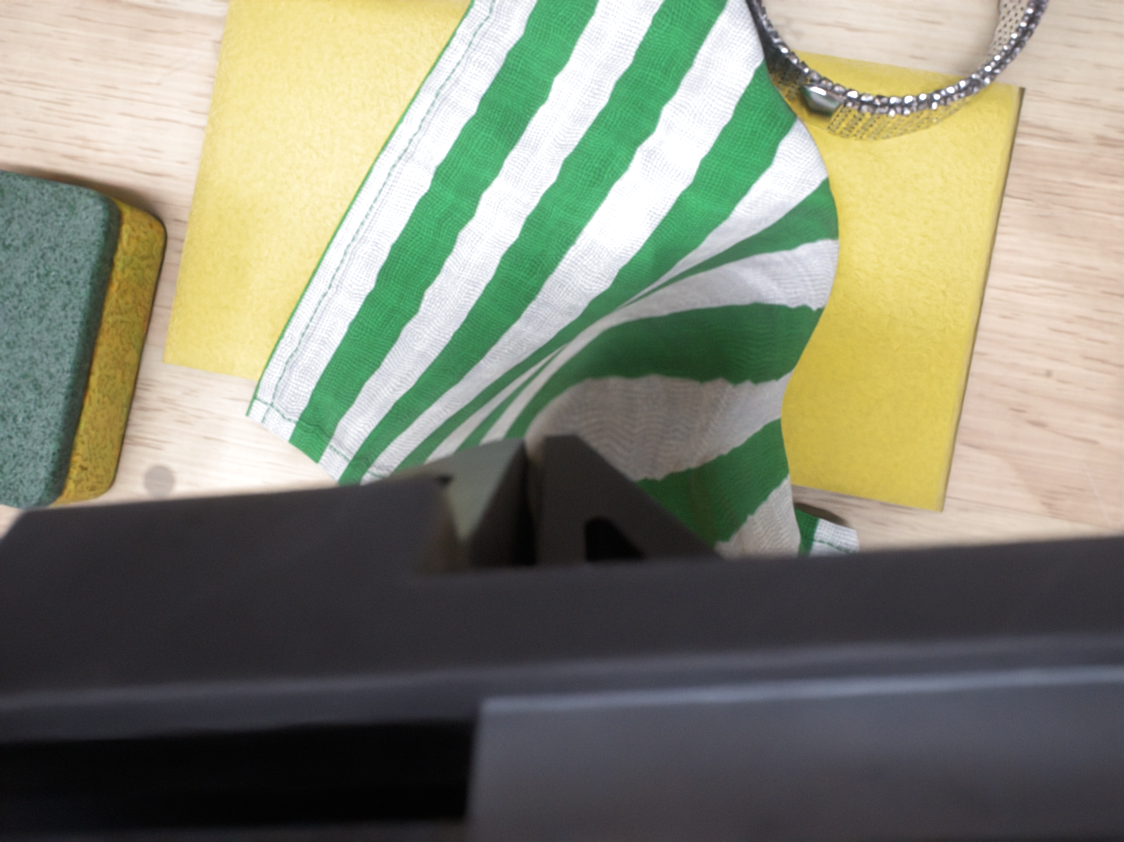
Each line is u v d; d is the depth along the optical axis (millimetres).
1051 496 238
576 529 85
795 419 241
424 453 184
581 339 147
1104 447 237
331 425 240
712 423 149
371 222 249
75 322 227
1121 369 236
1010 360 239
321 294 250
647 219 233
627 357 128
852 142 240
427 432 200
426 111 248
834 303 240
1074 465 237
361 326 249
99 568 51
